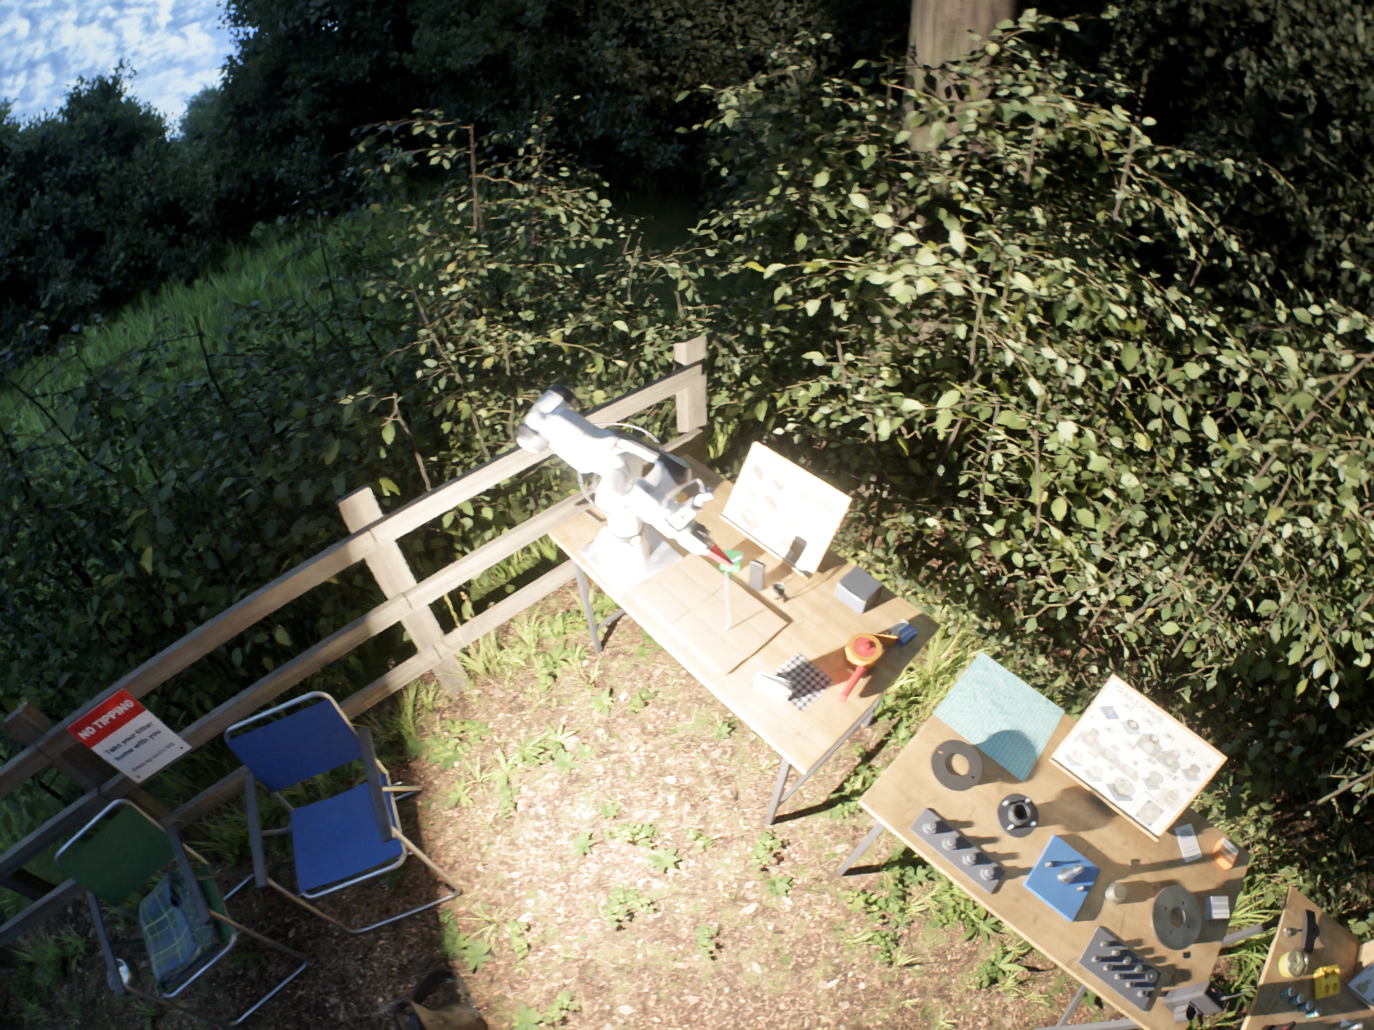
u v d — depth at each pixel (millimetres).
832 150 1941
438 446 3325
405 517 1850
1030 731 1509
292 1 6658
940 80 1838
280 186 10365
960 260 1613
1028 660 2251
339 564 1741
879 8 3854
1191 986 804
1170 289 1658
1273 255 2655
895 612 1869
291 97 8613
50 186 6353
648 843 2010
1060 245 1513
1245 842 1475
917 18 1829
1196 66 2441
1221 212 2518
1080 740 1366
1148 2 2368
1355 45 1186
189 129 31524
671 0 4521
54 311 7518
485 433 2844
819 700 1646
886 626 1829
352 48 8378
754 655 1771
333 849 1590
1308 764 1179
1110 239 1502
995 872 1220
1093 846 1224
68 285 7142
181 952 1149
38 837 1101
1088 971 982
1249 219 2505
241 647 2298
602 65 6191
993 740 1503
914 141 2180
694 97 7085
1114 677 1312
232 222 10555
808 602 1915
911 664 2404
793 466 2001
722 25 4868
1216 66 2338
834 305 2110
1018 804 1298
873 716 2397
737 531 2170
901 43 4221
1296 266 2663
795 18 4619
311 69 8054
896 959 1631
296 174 9493
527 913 1818
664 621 1872
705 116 7478
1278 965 806
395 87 9302
